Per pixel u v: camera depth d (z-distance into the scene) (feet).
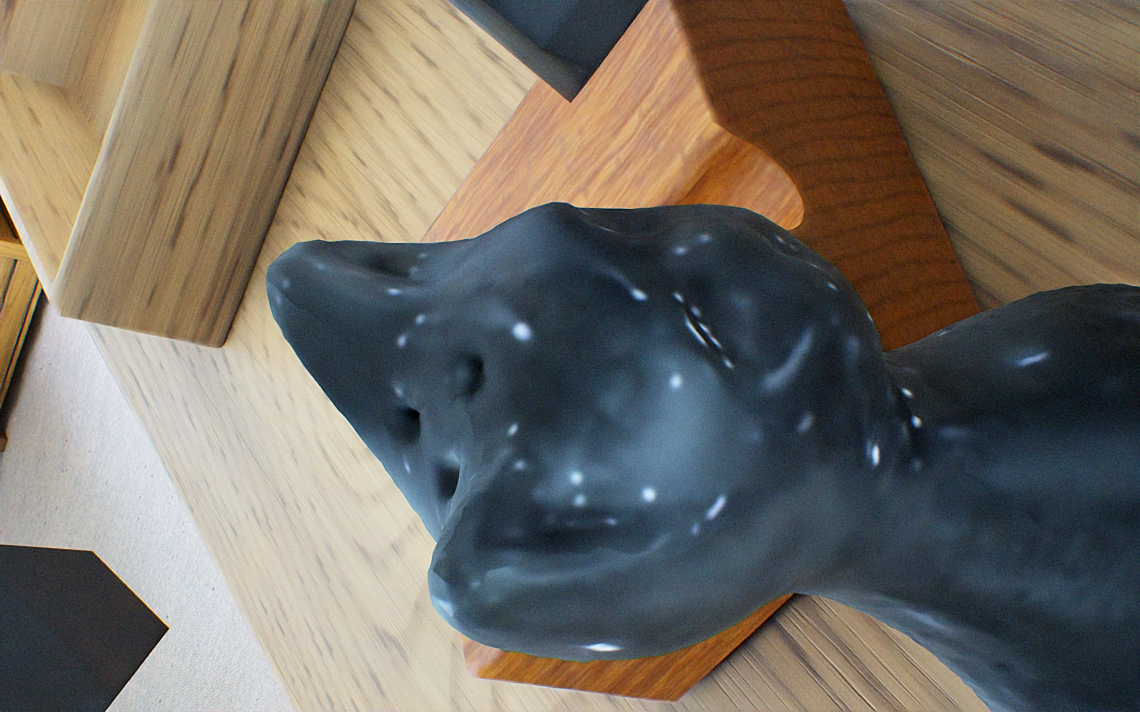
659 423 0.437
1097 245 0.780
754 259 0.461
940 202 0.861
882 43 0.913
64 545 9.128
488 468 0.439
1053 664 0.551
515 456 0.439
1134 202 0.768
